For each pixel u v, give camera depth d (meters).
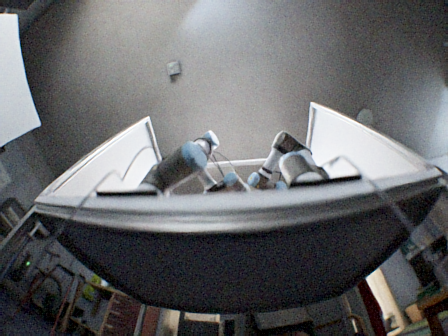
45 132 1.535
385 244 0.353
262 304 0.639
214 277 0.402
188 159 0.391
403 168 0.353
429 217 1.481
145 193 0.302
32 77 1.082
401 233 0.316
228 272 0.378
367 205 0.209
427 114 1.164
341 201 0.231
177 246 0.310
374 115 1.334
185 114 1.471
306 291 0.540
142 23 0.996
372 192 0.222
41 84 1.163
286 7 0.907
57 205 0.279
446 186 0.168
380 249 0.370
